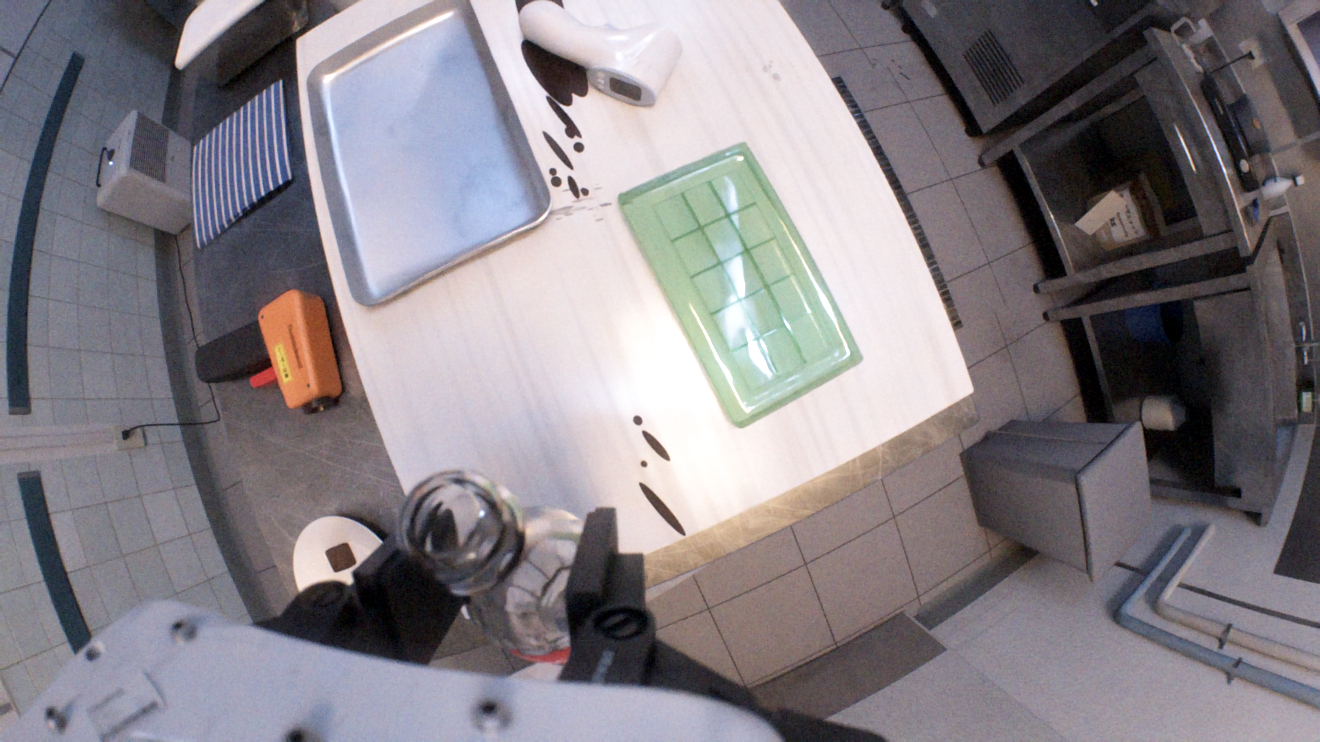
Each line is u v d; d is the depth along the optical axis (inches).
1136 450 30.07
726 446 13.14
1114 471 29.82
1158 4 14.91
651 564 14.09
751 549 47.67
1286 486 16.64
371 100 12.86
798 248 13.45
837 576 48.04
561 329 13.02
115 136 26.69
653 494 12.98
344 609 2.75
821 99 13.69
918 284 13.62
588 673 2.36
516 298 12.99
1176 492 33.31
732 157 13.45
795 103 13.63
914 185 50.12
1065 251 42.88
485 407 12.84
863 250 13.56
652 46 12.01
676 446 13.07
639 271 13.19
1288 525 13.20
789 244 13.44
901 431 13.44
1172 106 20.75
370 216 12.75
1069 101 32.93
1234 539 21.45
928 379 13.53
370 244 12.73
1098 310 40.84
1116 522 29.73
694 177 13.36
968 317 49.89
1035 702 26.78
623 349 13.09
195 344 44.80
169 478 36.25
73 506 19.24
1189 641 17.63
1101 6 21.69
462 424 12.79
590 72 12.38
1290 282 17.72
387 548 3.47
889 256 13.60
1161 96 21.48
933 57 51.22
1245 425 21.50
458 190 12.92
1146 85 22.58
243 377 13.52
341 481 13.64
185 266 44.95
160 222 39.33
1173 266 40.93
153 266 40.44
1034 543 38.29
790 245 13.44
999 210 50.75
